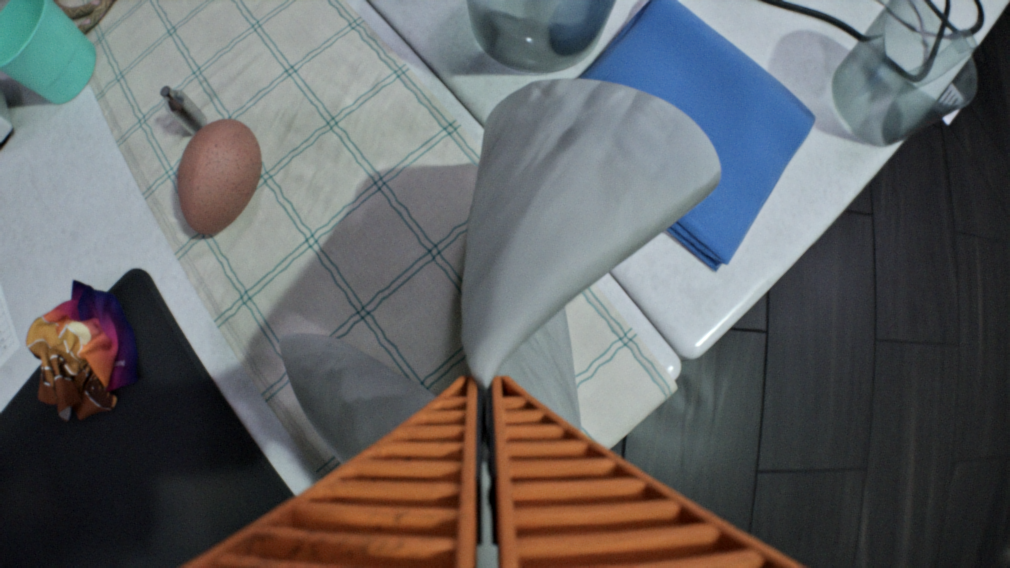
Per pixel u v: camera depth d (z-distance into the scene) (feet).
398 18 1.473
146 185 1.368
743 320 4.300
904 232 4.486
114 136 1.389
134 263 1.333
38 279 1.313
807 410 4.194
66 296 1.309
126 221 1.352
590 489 0.313
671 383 1.334
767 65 1.488
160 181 1.371
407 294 1.343
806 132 1.405
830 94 1.483
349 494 0.308
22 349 1.276
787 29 1.515
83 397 1.220
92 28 1.453
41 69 1.208
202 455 1.249
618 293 1.364
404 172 1.393
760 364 4.247
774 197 1.419
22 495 1.190
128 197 1.363
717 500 4.059
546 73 1.454
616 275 1.387
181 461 1.243
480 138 1.416
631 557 0.261
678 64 1.434
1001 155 4.704
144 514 1.212
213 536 1.215
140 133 1.393
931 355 4.303
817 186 1.430
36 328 1.217
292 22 1.460
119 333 1.286
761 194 1.393
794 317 4.319
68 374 1.220
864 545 4.004
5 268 1.313
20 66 1.137
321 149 1.397
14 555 1.151
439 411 0.423
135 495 1.219
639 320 1.354
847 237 4.453
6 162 1.370
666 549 0.262
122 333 1.285
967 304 4.398
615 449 4.109
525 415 0.420
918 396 4.236
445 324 1.334
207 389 1.278
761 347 4.269
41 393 1.245
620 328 1.346
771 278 1.383
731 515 4.041
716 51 1.408
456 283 1.351
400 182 1.388
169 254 1.341
